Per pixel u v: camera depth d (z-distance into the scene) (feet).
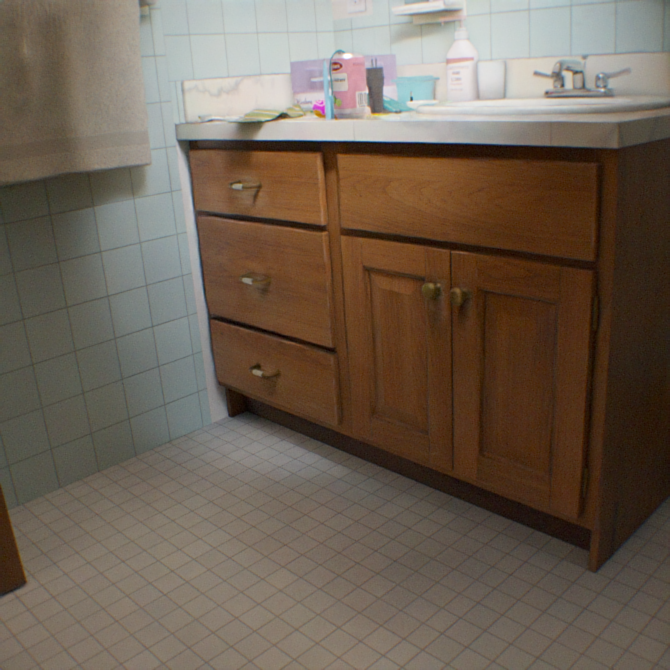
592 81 5.258
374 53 6.684
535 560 4.631
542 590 4.353
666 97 4.601
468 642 3.997
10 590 4.672
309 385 5.758
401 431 5.159
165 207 6.082
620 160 3.599
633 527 4.766
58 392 5.736
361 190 4.794
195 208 6.306
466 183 4.195
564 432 4.182
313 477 5.827
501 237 4.130
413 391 4.975
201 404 6.745
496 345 4.370
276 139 5.159
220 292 6.277
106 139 5.304
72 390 5.818
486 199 4.129
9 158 4.840
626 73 4.840
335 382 5.549
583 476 4.209
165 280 6.222
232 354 6.411
